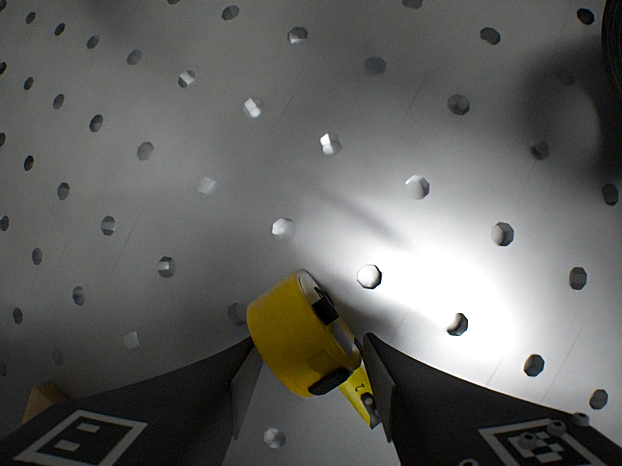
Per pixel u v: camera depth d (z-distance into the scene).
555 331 0.147
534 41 0.160
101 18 0.204
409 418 0.074
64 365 0.185
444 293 0.158
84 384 0.182
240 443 0.165
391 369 0.100
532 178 0.155
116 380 0.179
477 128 0.161
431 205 0.162
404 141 0.166
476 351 0.153
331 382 0.121
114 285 0.183
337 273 0.166
